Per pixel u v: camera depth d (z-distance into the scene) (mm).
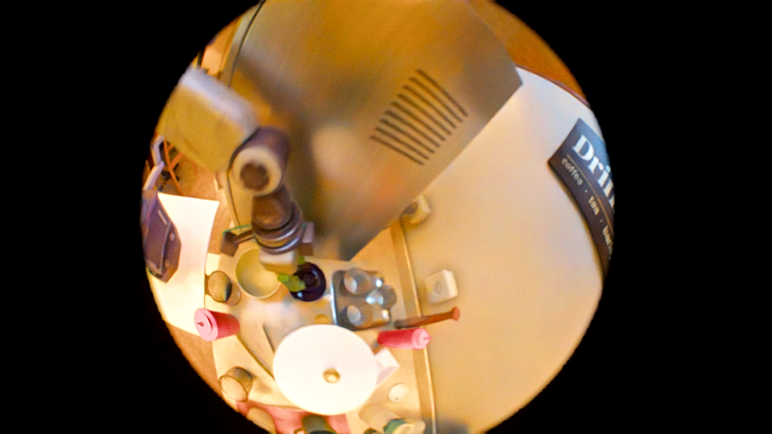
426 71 112
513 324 189
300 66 92
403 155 199
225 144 63
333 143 172
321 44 78
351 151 185
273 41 56
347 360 167
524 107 229
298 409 117
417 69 110
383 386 265
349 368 159
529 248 219
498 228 303
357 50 90
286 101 118
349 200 255
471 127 166
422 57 98
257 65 71
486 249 320
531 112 211
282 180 105
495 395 99
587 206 84
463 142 186
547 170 192
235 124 60
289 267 152
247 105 68
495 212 318
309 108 132
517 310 196
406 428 97
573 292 83
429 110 150
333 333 188
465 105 141
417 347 260
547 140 182
